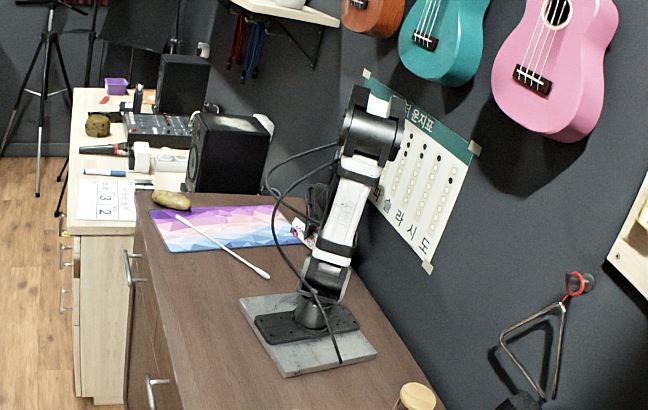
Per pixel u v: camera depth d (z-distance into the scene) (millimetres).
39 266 2376
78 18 2809
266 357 917
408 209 1021
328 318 952
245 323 979
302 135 1482
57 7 2722
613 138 547
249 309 987
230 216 1285
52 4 2497
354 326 990
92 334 1606
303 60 1453
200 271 1083
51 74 2986
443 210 917
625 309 548
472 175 838
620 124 532
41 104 2713
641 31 462
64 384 1857
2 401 1723
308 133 1444
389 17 924
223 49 2211
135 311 1435
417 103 970
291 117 1549
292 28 1513
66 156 3357
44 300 2197
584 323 618
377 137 736
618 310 560
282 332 936
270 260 1167
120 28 2693
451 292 905
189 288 1031
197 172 1445
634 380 528
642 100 488
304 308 932
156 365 1081
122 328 1624
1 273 2278
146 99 2279
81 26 2848
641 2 446
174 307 977
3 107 3016
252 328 969
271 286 1089
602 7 456
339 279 900
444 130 897
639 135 504
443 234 923
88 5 2774
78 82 3075
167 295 1001
